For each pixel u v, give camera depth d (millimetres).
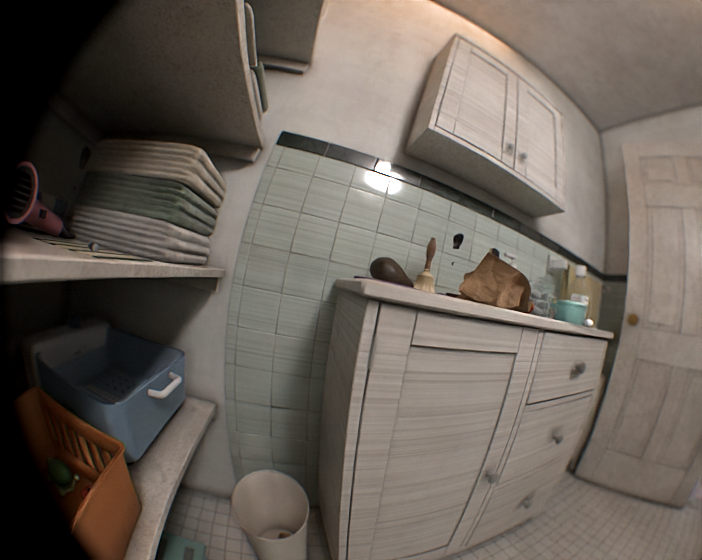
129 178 175
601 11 414
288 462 573
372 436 328
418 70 687
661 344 804
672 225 806
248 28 158
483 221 839
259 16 254
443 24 712
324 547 433
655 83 660
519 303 525
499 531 532
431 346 364
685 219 743
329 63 542
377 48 604
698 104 547
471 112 607
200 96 239
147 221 215
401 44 642
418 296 333
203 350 471
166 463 201
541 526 613
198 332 464
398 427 353
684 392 657
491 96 641
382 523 349
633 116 1033
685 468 507
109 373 241
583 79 957
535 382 489
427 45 690
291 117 527
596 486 827
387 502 351
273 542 259
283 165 536
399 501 363
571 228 1122
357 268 655
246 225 509
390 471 351
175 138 347
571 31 642
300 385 597
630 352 923
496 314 400
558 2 484
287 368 580
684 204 742
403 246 711
